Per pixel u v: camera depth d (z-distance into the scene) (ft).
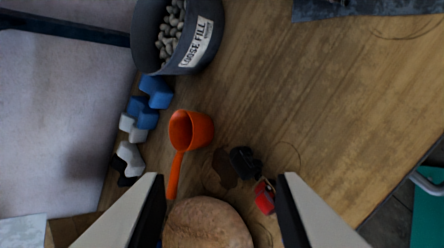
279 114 1.488
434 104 0.957
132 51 2.025
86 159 3.009
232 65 1.743
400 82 1.046
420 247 3.188
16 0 1.747
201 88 1.962
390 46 1.071
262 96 1.572
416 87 1.002
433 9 0.946
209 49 1.776
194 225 1.603
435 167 3.098
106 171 3.308
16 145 2.395
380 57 1.102
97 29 2.081
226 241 1.481
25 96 2.187
